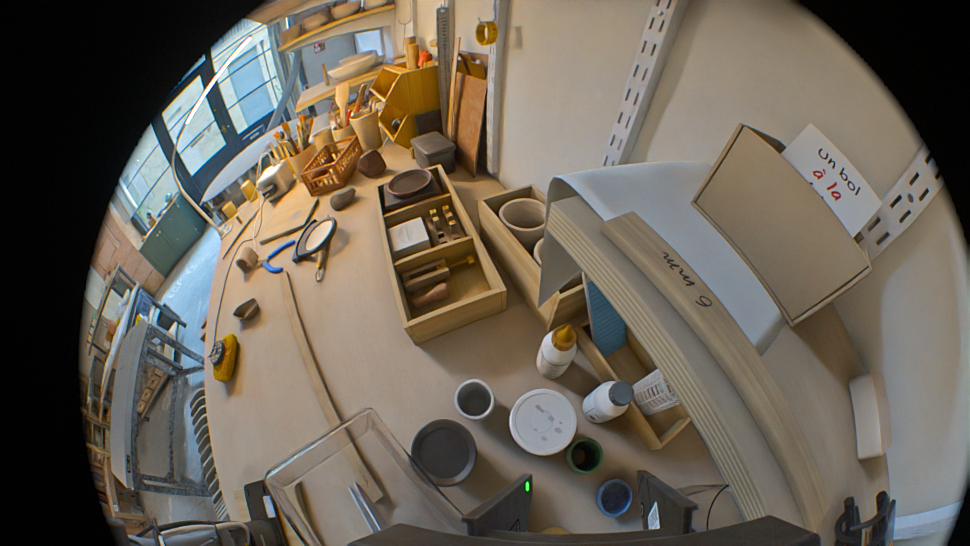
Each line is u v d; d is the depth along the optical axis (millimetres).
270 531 231
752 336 99
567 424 300
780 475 79
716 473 371
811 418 90
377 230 465
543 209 403
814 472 74
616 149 245
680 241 112
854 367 110
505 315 424
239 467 282
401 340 394
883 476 83
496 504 81
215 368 300
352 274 426
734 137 77
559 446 290
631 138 225
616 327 391
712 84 114
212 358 292
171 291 1155
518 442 288
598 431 379
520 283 416
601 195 114
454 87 375
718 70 98
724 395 88
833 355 107
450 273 436
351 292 413
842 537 56
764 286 111
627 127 212
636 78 157
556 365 345
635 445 377
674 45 105
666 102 166
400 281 411
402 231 416
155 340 807
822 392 96
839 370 104
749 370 86
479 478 343
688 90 138
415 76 364
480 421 368
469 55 285
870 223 66
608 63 172
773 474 79
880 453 65
